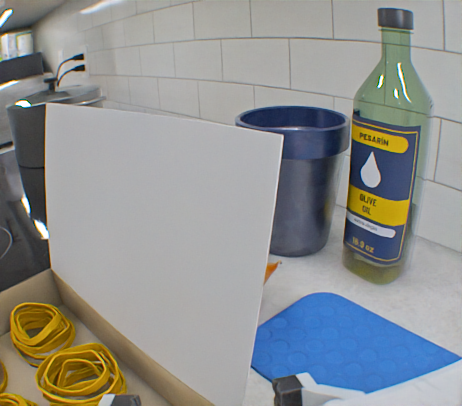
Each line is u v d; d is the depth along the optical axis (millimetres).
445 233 410
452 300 326
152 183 201
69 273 302
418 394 85
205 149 171
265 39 539
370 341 290
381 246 342
